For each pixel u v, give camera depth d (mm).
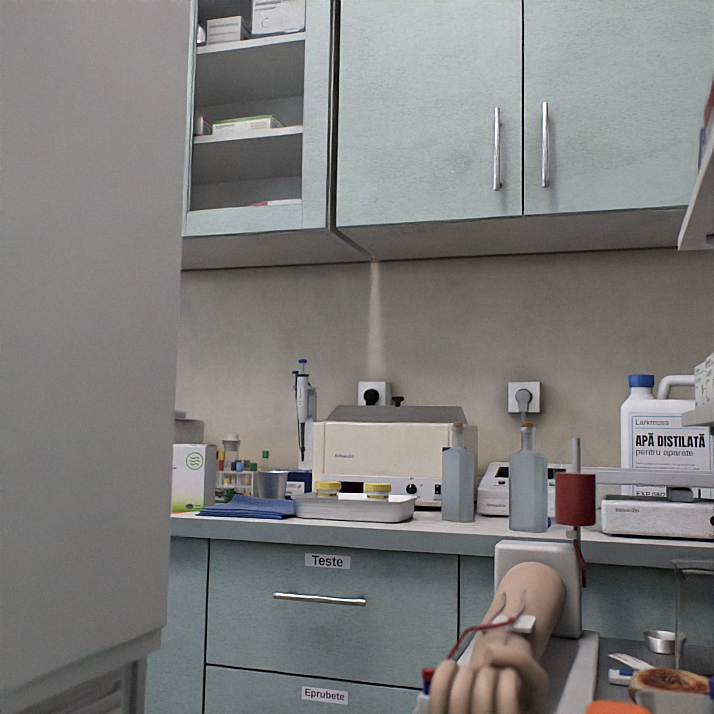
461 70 1690
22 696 683
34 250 695
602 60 1603
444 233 1775
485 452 1941
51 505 711
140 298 843
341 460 1728
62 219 730
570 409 1891
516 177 1634
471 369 1970
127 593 815
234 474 1884
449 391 1981
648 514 1291
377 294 2061
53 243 718
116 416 801
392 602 1388
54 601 713
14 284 672
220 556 1493
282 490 1692
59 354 724
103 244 785
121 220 813
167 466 887
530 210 1619
